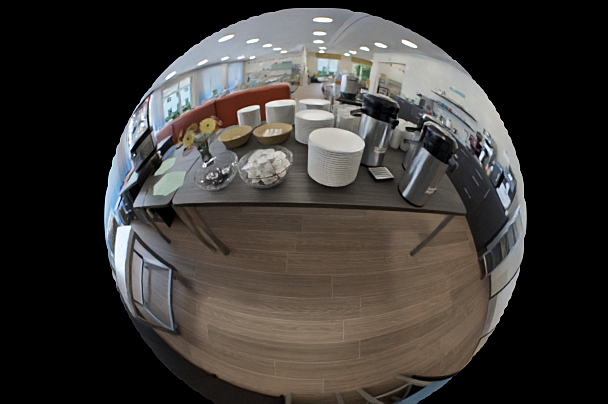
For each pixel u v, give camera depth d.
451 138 0.326
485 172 1.030
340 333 0.914
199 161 0.769
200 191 0.617
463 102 1.007
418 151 0.477
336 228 1.429
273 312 0.985
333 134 0.609
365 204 0.614
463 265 1.187
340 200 0.617
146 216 0.749
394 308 1.014
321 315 0.998
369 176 0.717
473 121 1.033
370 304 1.047
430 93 2.064
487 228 1.035
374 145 0.641
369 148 0.664
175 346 0.453
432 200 0.669
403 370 0.597
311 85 7.126
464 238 1.417
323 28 1.280
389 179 0.698
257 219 1.436
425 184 0.516
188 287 0.962
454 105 1.410
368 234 1.409
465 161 1.443
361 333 0.908
